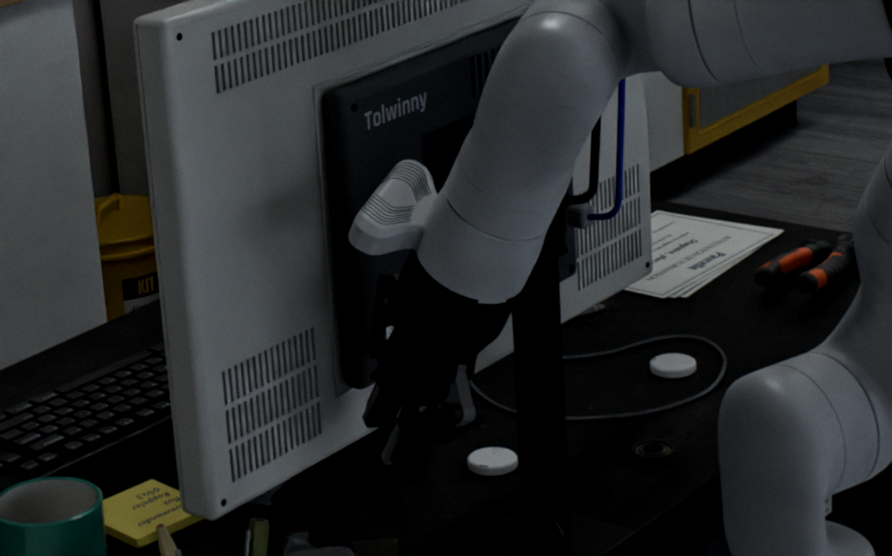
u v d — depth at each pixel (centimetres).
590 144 176.2
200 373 145.4
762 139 497.9
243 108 145.2
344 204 151.7
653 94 448.0
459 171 137.0
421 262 140.6
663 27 125.7
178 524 172.6
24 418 191.6
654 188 466.0
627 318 207.0
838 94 528.8
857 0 119.4
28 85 349.0
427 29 158.7
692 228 228.6
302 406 153.5
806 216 448.2
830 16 120.6
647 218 184.0
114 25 408.8
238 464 149.4
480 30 163.5
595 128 161.9
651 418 185.1
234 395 148.0
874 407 141.6
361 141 151.5
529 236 137.2
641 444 179.1
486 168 134.6
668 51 125.8
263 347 149.6
